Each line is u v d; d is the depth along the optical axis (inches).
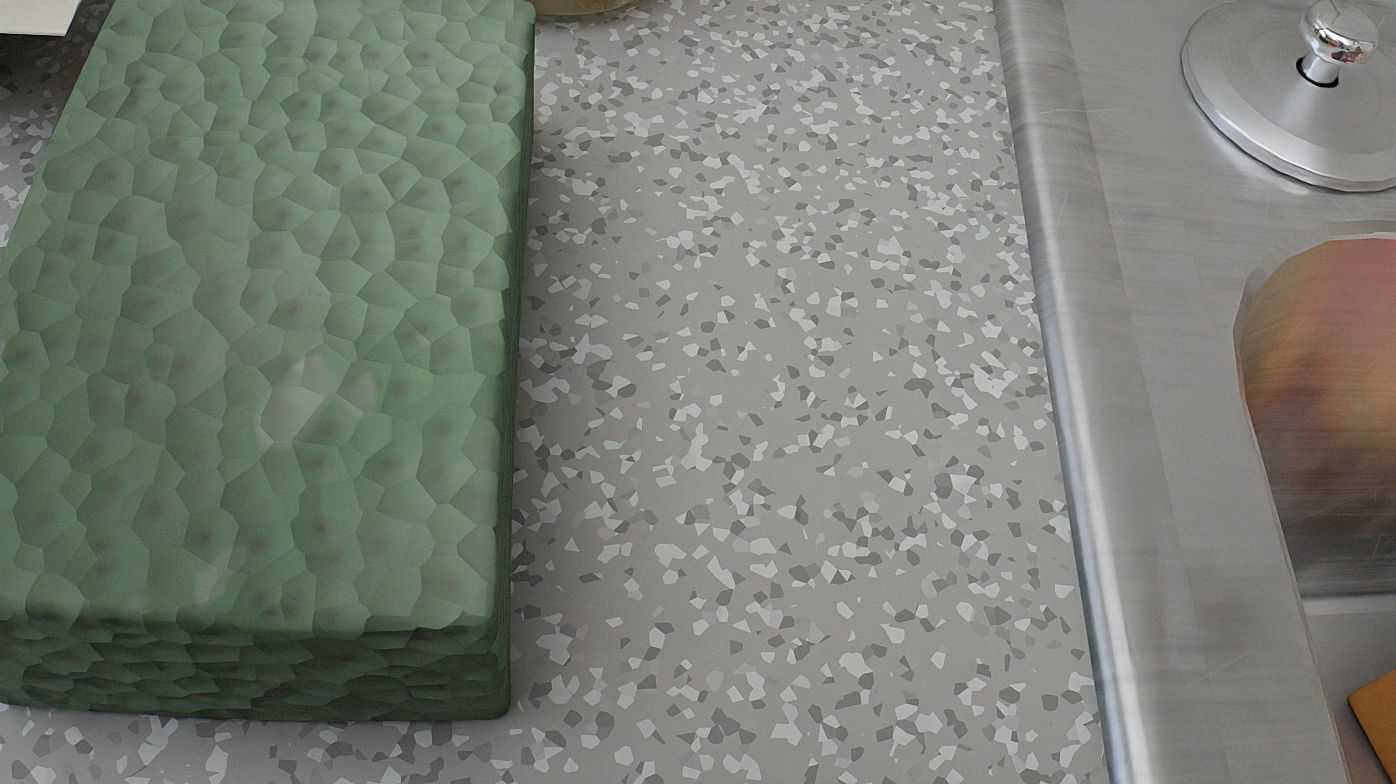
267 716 4.76
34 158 6.78
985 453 7.51
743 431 7.11
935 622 6.48
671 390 7.18
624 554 6.24
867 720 5.90
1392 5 13.49
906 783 5.68
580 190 8.21
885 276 8.45
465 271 5.86
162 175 5.63
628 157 8.60
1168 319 8.78
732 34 10.04
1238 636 6.82
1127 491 7.39
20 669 4.06
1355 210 10.44
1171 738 6.12
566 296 7.48
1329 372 11.53
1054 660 6.48
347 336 5.33
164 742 4.54
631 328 7.45
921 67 10.43
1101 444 7.63
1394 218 10.51
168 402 4.71
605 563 6.16
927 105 10.06
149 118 5.87
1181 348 8.58
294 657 4.39
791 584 6.41
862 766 5.69
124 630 3.98
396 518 4.72
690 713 5.65
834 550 6.66
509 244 6.12
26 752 4.19
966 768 5.83
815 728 5.78
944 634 6.43
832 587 6.47
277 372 5.04
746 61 9.82
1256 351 10.81
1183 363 8.47
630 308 7.57
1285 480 12.62
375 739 4.98
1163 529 7.27
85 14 7.87
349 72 6.64
